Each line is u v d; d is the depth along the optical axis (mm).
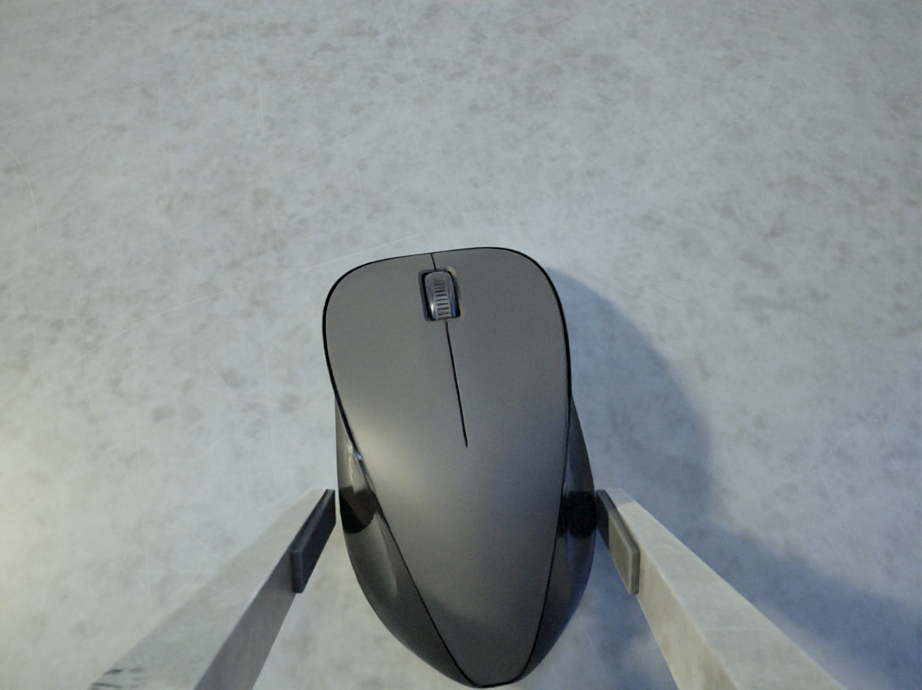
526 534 125
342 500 150
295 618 149
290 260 191
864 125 216
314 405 172
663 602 106
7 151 209
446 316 150
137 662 83
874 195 203
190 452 166
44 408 171
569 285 188
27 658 145
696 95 221
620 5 241
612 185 204
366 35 233
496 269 167
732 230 197
